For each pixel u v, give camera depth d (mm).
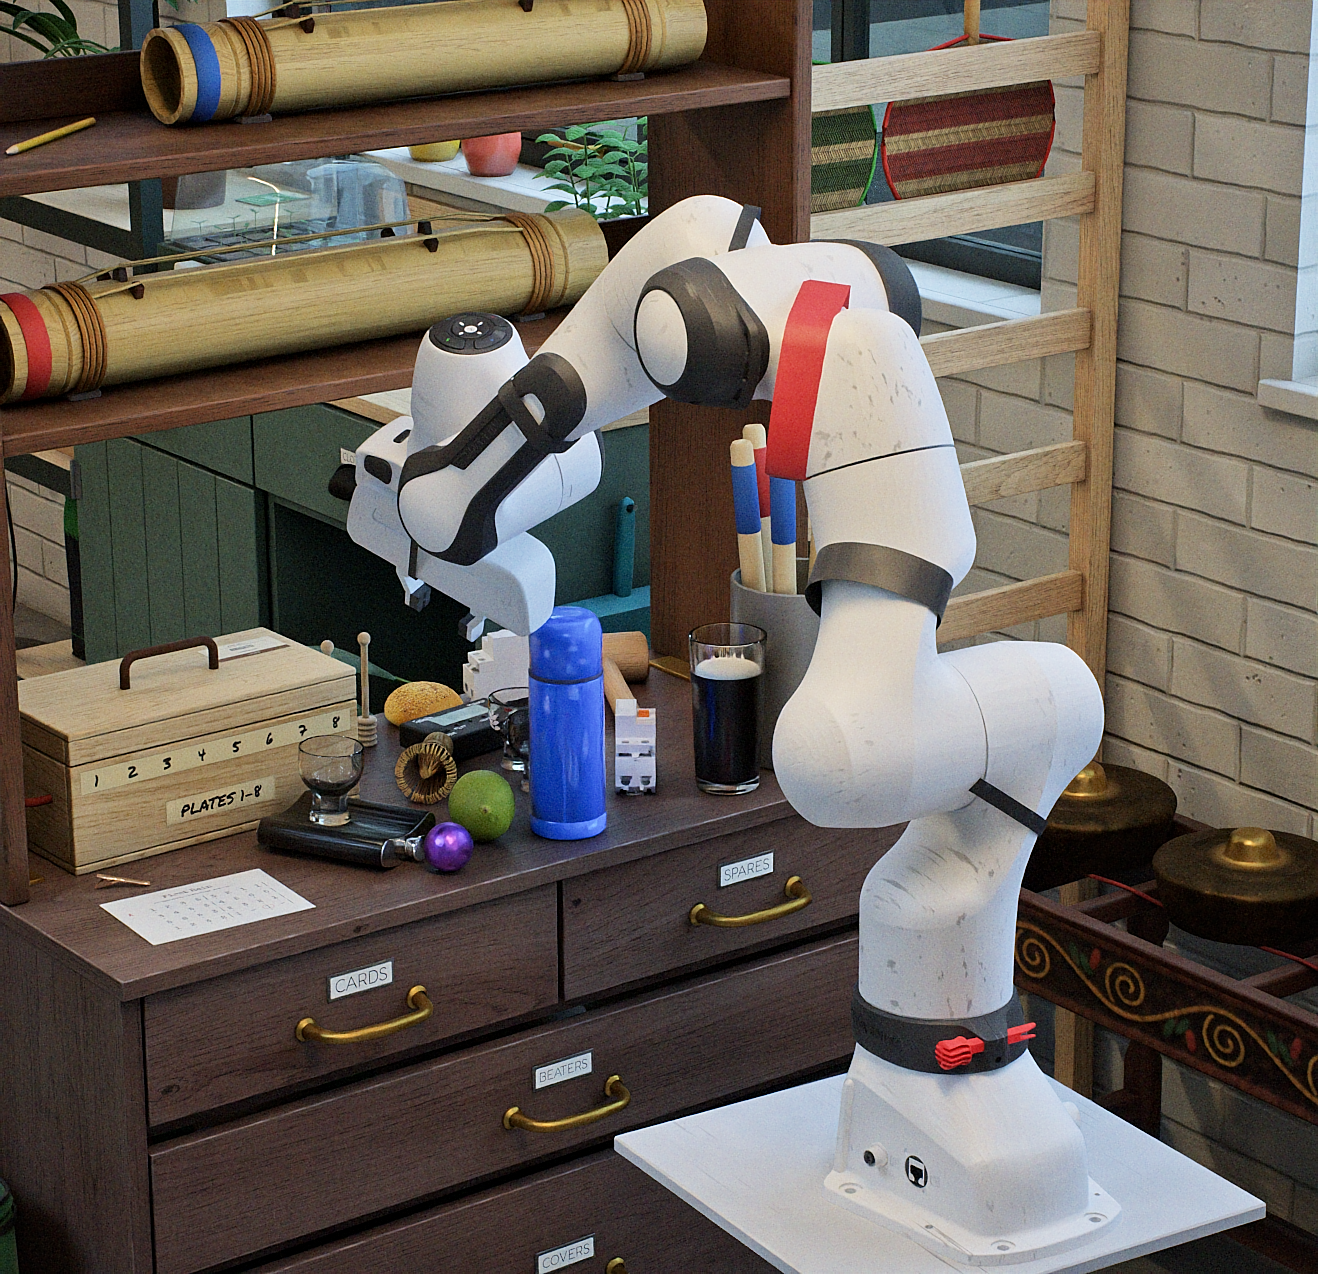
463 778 3159
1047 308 4226
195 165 2976
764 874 3288
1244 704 4085
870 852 3364
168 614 4961
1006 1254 2491
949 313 4329
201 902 3038
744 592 3310
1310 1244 3809
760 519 3355
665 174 3518
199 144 3009
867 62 3813
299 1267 3071
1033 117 4030
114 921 3002
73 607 5794
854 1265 2493
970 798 2509
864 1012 2569
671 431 3588
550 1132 3156
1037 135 4040
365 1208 3099
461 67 3198
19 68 3100
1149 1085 4163
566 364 2745
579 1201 3247
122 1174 2954
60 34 5438
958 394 4381
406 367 3156
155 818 3135
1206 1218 2559
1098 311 4094
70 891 3067
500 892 3093
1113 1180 2616
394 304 3205
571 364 2746
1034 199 4005
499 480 2818
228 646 3289
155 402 3038
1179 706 4171
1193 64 3966
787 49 3332
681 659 3647
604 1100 3236
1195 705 4150
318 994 3014
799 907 3265
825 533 2515
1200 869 3753
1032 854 3929
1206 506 4075
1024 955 3859
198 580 4874
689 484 3581
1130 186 4079
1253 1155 4214
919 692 2466
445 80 3198
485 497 2835
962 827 2546
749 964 3320
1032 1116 2534
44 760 3105
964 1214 2515
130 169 2941
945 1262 2496
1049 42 3963
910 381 2506
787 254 2589
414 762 3370
